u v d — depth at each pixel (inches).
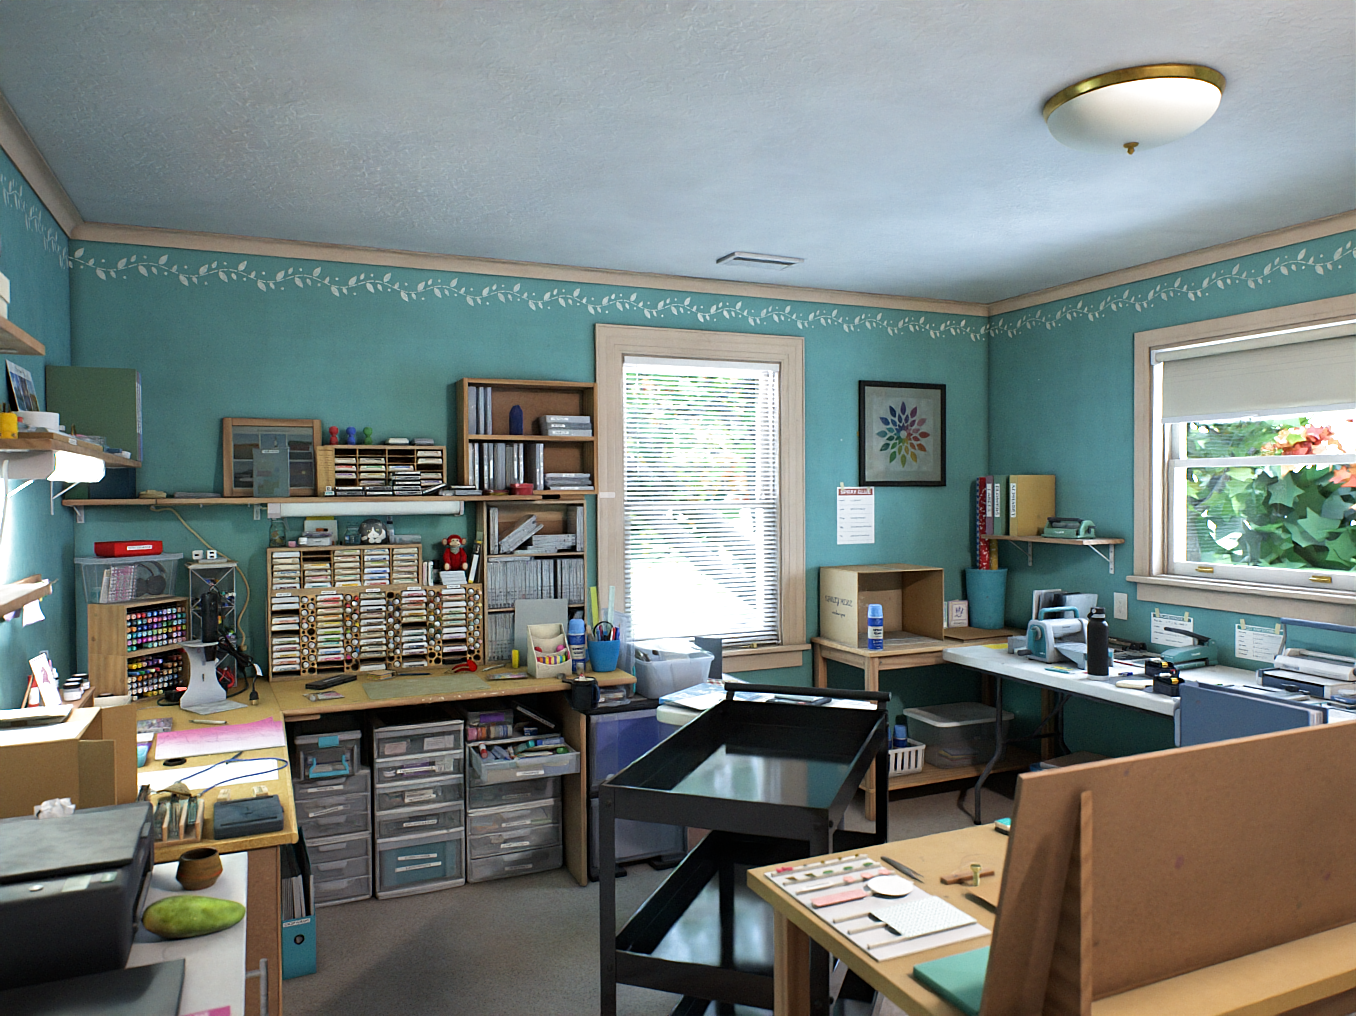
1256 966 51.78
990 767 163.84
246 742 104.66
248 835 76.85
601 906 78.30
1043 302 183.82
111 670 124.10
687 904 92.74
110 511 134.84
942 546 194.28
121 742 84.07
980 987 48.76
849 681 185.66
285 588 139.36
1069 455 178.92
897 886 61.18
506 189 118.66
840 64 84.19
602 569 163.97
